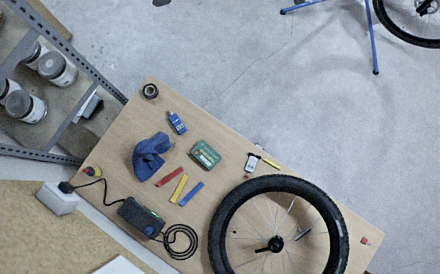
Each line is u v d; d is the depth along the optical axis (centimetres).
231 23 217.1
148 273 76.8
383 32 216.8
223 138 111.7
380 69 210.8
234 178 108.9
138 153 102.6
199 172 109.3
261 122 202.9
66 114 107.5
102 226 95.6
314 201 96.8
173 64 210.8
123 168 109.5
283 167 109.7
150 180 108.7
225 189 108.2
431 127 202.4
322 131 201.7
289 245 104.3
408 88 208.1
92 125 149.4
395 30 189.9
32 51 99.5
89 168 100.8
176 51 212.7
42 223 62.6
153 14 218.7
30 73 110.7
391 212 191.0
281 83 208.2
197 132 112.1
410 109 205.0
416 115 204.1
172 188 108.2
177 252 103.3
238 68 210.2
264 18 218.0
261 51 212.8
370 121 203.2
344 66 210.9
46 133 106.1
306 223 105.8
